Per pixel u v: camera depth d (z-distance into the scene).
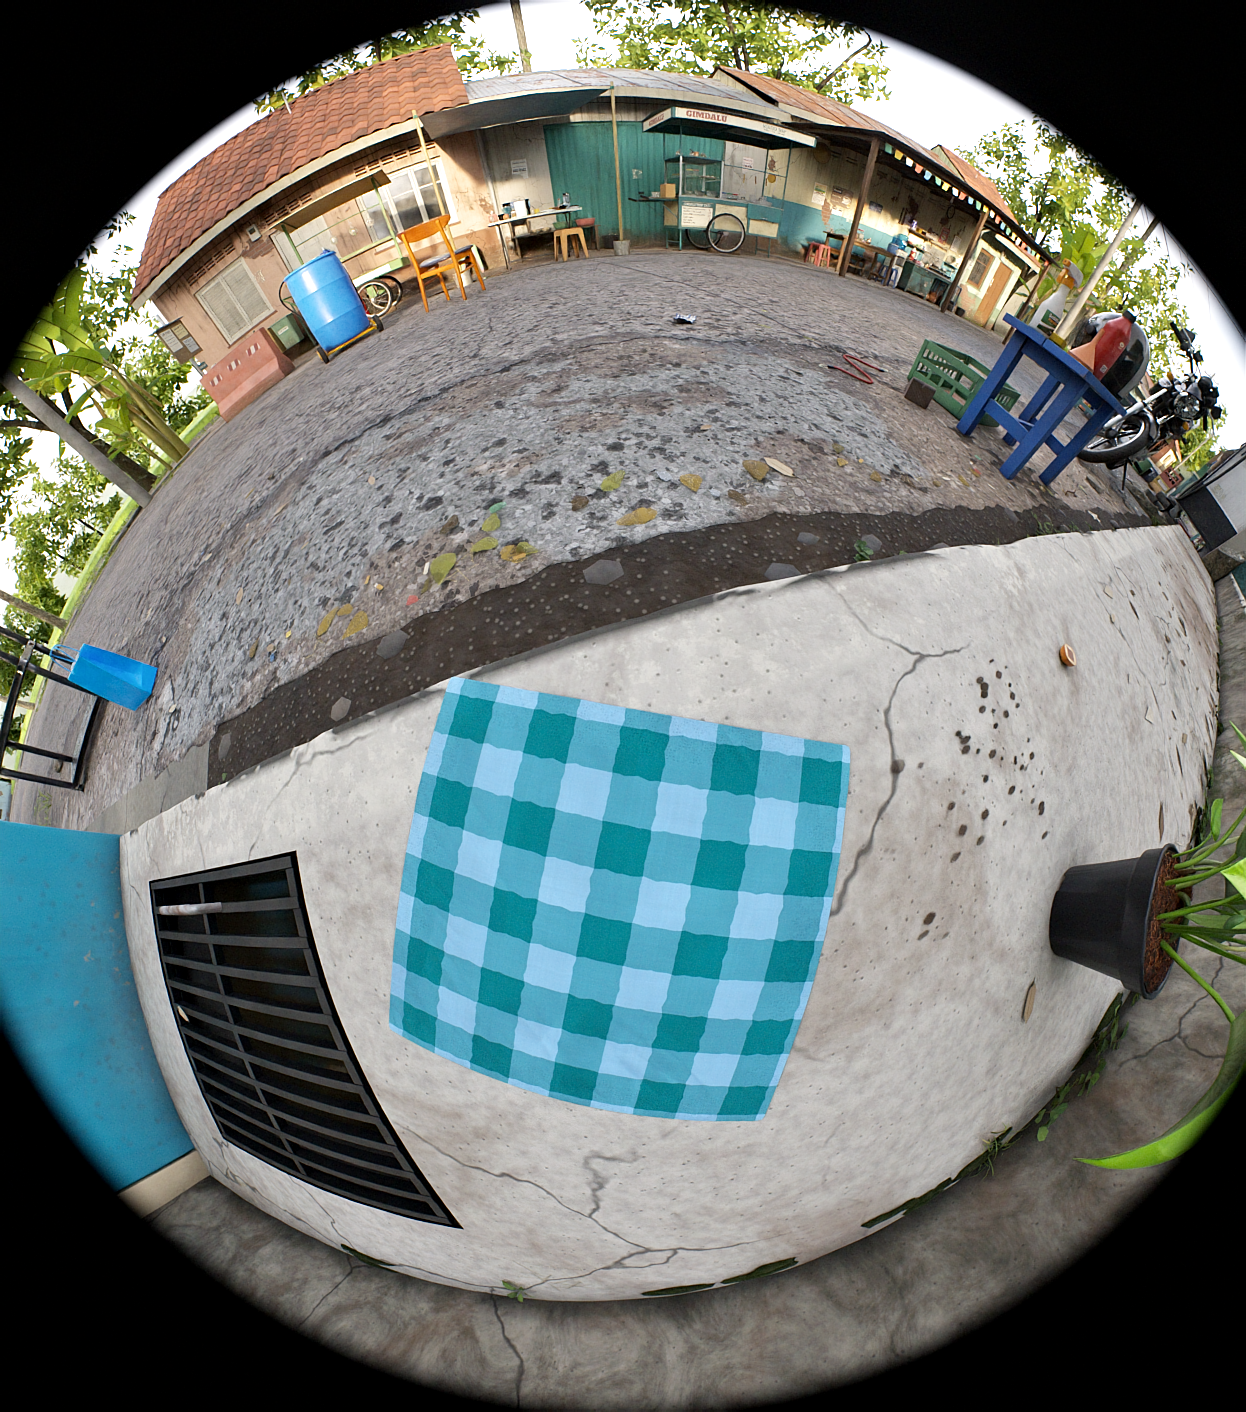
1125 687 0.189
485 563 0.491
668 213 1.989
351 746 0.206
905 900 0.162
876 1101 0.113
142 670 0.458
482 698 0.210
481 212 1.802
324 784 0.198
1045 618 0.219
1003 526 0.516
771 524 0.492
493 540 0.503
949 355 0.560
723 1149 0.113
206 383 1.251
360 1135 0.104
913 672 0.207
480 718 0.206
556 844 0.183
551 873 0.179
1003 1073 0.096
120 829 0.347
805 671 0.209
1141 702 0.180
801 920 0.164
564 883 0.177
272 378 1.795
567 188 1.765
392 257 1.940
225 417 1.745
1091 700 0.188
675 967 0.160
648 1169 0.108
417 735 0.207
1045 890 0.145
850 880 0.170
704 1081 0.134
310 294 0.888
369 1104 0.118
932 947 0.149
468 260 1.311
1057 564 0.245
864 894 0.166
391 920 0.170
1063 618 0.219
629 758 0.196
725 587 0.455
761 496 0.517
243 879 0.248
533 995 0.156
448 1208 0.081
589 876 0.178
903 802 0.181
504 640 0.444
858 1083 0.122
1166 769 0.146
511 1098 0.131
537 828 0.186
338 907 0.170
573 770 0.195
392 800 0.194
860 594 0.226
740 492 0.522
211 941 0.148
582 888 0.176
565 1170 0.108
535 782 0.194
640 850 0.181
